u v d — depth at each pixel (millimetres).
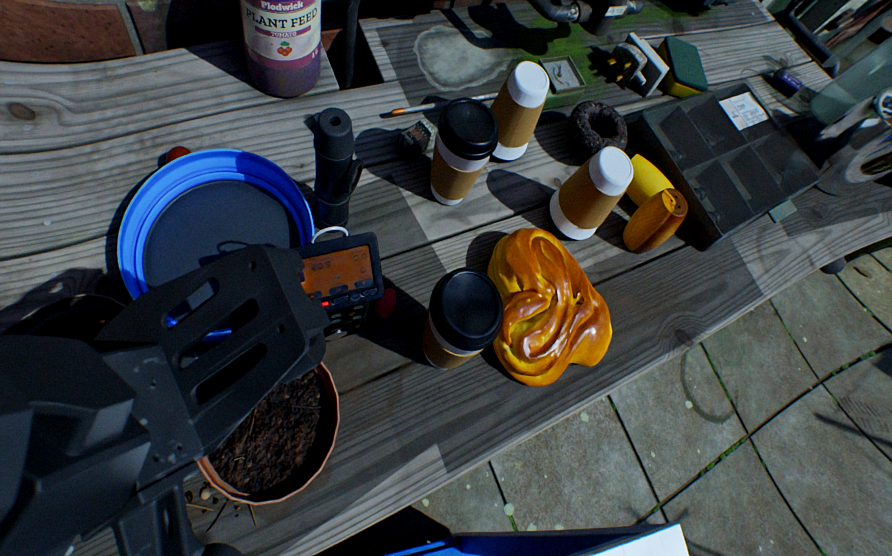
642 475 1372
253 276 178
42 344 134
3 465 110
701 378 1556
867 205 745
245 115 538
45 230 433
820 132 731
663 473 1389
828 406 1632
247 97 549
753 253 640
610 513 1305
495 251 507
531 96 508
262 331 177
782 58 881
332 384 352
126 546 150
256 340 178
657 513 1335
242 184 498
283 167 521
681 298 576
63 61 530
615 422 1420
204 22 567
